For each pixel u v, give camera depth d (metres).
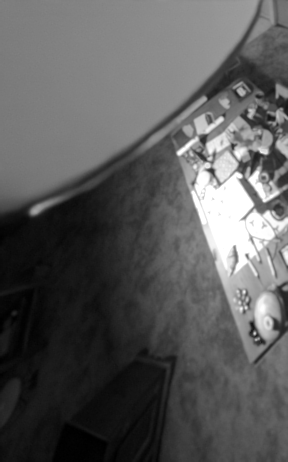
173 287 1.459
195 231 1.655
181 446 1.018
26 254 2.056
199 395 1.103
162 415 1.057
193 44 0.090
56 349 1.453
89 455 0.772
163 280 1.508
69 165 0.079
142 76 0.079
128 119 0.082
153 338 1.317
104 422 0.856
